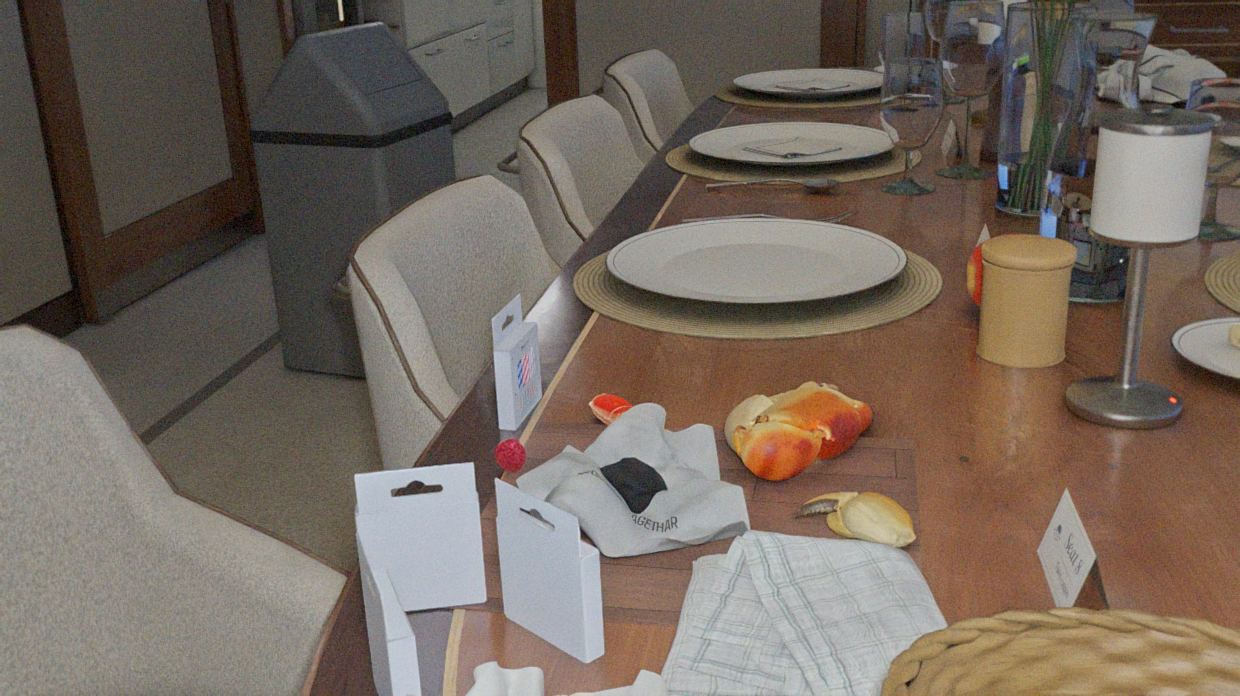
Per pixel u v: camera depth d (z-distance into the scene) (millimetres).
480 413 979
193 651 1057
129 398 3067
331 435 2809
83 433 1020
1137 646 550
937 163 1779
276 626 988
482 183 1485
